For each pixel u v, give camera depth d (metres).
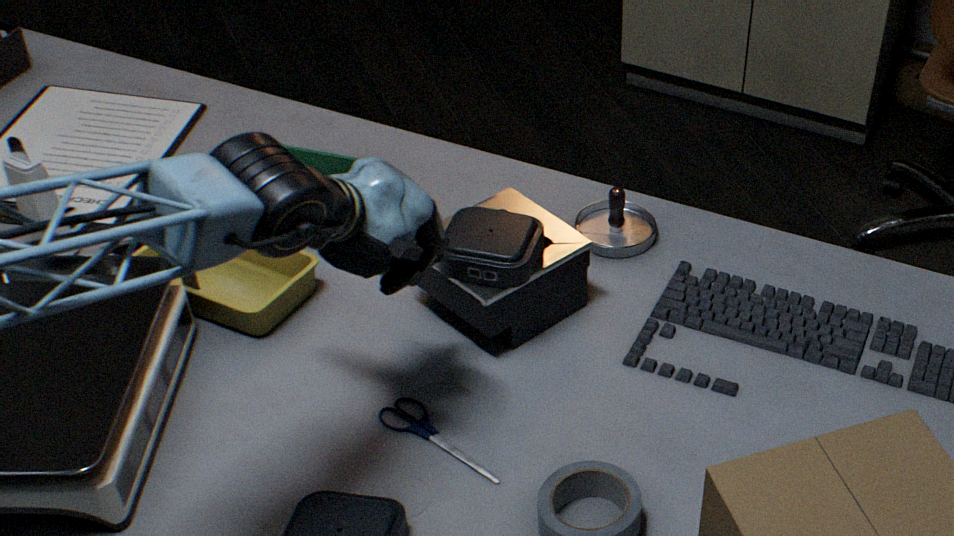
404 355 1.392
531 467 1.297
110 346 1.217
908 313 1.602
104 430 1.115
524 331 1.427
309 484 1.232
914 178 3.311
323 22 3.422
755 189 3.146
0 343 1.196
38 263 1.273
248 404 1.299
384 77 3.260
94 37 3.178
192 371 1.321
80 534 1.145
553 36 3.575
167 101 1.682
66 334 1.219
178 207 0.874
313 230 0.974
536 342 1.444
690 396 1.418
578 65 3.473
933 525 1.066
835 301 1.596
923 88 2.685
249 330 1.365
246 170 0.941
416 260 1.122
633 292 1.543
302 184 0.951
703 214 1.694
